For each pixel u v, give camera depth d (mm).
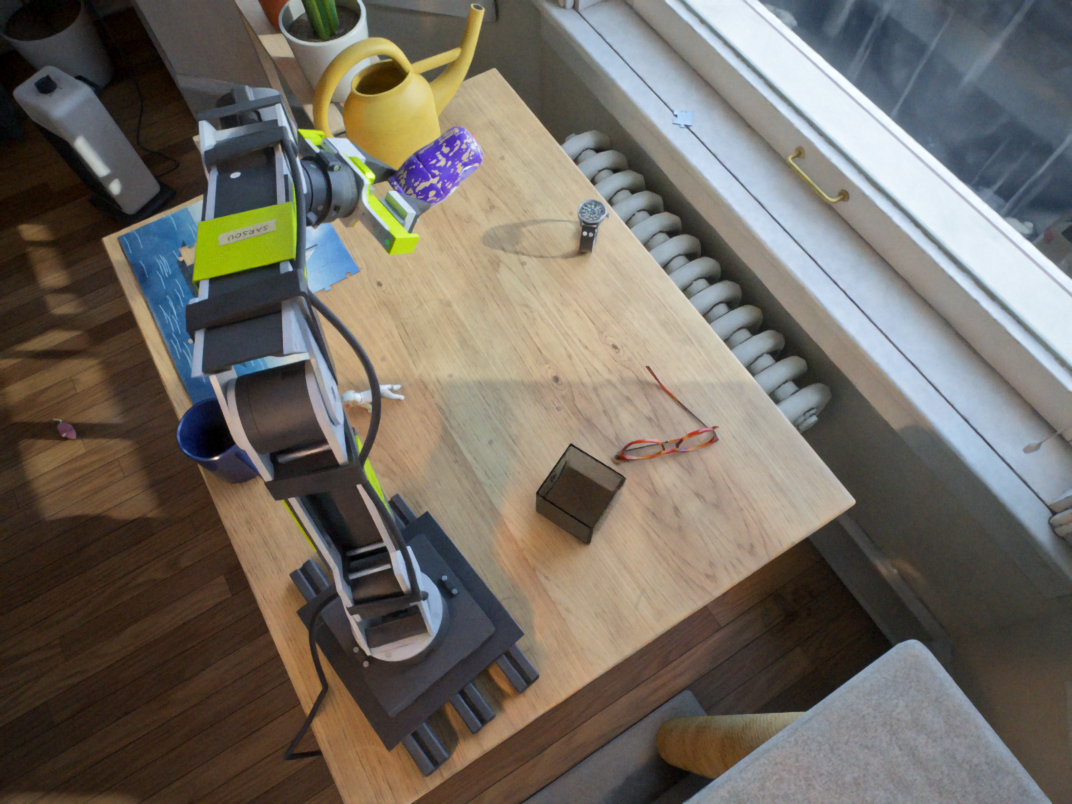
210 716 1466
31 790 1411
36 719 1466
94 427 1744
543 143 1146
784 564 1589
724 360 975
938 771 525
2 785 1416
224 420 898
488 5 1545
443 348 986
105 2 2354
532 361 977
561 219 1080
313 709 754
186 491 1673
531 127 1160
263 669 1504
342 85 1257
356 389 961
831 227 1179
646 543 868
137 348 1838
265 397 461
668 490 897
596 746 1437
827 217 1187
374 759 771
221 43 1851
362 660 758
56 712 1472
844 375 1233
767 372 1195
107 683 1495
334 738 780
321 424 472
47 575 1592
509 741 1442
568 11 1409
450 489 900
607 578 851
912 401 1044
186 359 979
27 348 1840
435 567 807
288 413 463
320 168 693
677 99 1305
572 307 1013
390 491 899
